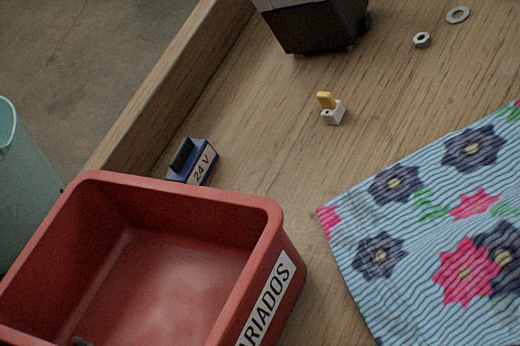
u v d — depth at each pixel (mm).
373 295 416
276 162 522
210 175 545
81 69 2339
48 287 497
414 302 400
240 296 386
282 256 419
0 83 2510
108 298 510
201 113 593
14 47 2621
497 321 364
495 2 521
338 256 444
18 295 481
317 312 433
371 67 537
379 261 429
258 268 394
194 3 2278
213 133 572
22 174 1735
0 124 1931
